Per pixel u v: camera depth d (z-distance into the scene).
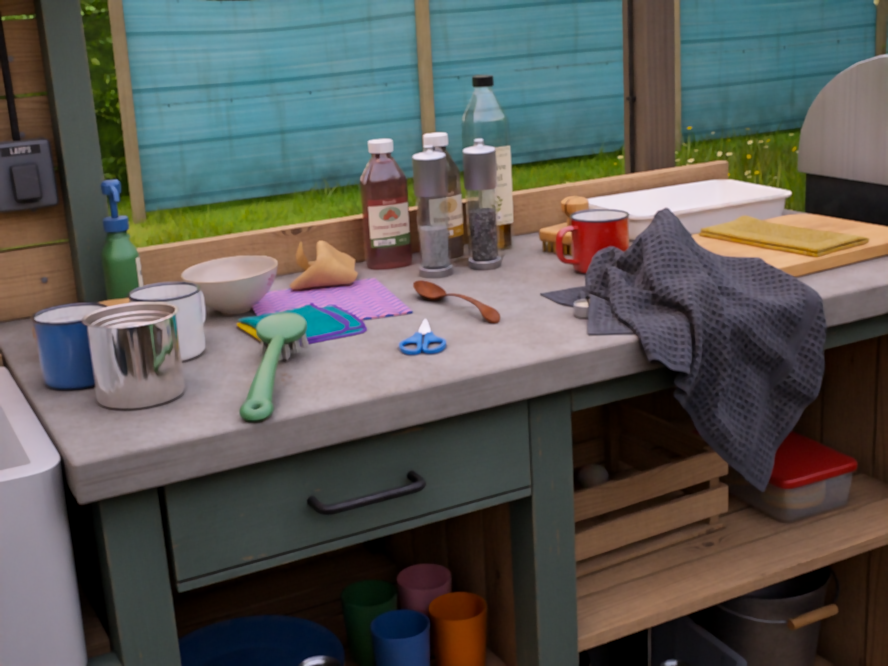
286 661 1.640
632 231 1.916
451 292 1.683
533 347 1.414
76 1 1.570
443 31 9.871
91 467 1.154
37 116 1.628
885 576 2.005
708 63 10.992
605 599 1.641
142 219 9.123
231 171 9.415
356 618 1.637
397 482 1.357
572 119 10.574
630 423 1.980
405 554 1.917
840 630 2.126
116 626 1.251
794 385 1.540
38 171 1.608
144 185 9.163
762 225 1.847
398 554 1.944
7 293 1.661
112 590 1.236
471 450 1.394
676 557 1.745
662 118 2.189
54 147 1.647
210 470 1.212
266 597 1.867
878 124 2.003
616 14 10.501
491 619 1.676
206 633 1.696
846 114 2.061
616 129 10.779
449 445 1.378
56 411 1.293
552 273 1.754
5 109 1.607
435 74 9.931
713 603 1.647
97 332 1.263
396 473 1.354
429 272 1.768
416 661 1.560
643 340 1.418
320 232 1.857
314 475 1.306
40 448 1.217
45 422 1.272
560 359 1.381
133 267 1.588
